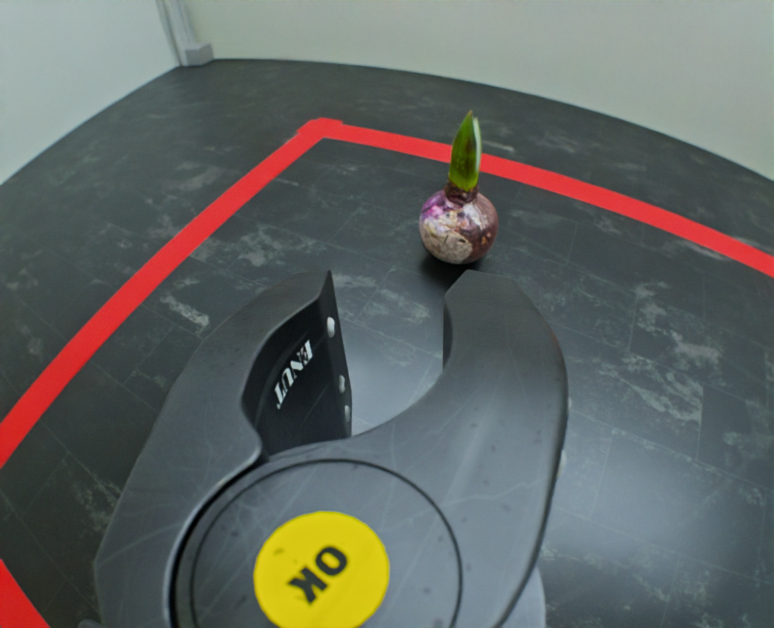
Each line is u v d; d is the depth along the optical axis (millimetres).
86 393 255
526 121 438
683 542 172
